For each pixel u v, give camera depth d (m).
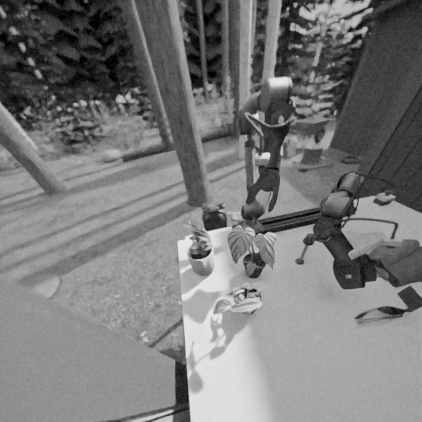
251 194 0.519
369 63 3.140
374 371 0.449
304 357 0.486
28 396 0.151
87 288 1.736
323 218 0.495
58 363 0.184
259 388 0.445
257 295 0.530
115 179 4.113
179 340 1.288
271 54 2.804
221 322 0.580
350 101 3.627
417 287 0.608
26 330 0.161
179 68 1.617
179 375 0.578
